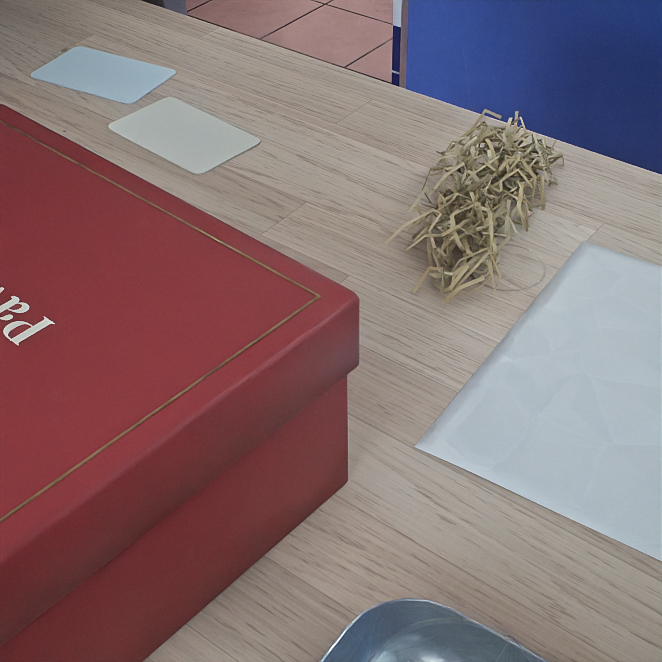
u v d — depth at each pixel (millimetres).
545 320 553
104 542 339
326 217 632
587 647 401
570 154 684
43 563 320
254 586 426
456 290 554
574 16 1682
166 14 868
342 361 407
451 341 541
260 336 379
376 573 430
